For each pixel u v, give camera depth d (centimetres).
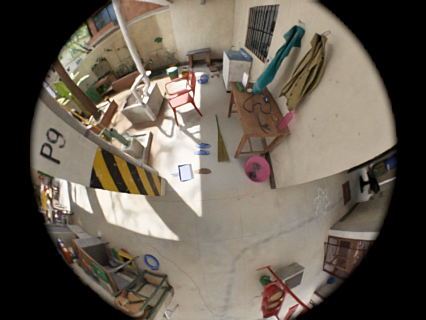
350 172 129.2
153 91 175.2
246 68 164.8
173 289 73.5
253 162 162.5
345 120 31.8
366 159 17.8
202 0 83.1
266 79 92.7
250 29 116.5
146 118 191.6
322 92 45.5
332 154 46.5
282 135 104.6
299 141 84.8
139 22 105.6
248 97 116.0
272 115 104.8
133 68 242.5
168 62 280.7
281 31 52.6
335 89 32.8
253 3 51.3
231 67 164.5
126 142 127.2
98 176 42.5
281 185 118.5
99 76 208.7
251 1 50.3
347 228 58.2
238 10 102.5
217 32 196.0
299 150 85.7
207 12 127.7
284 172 113.0
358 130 22.7
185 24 159.7
